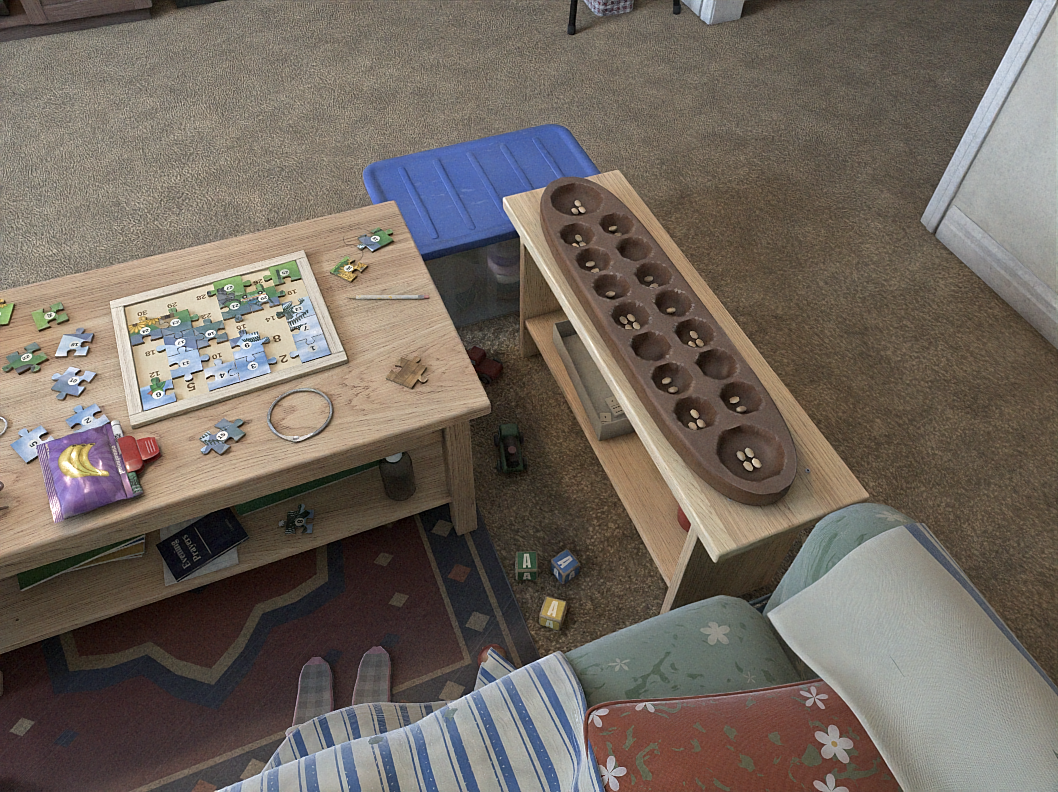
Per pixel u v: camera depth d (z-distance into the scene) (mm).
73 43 2817
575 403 1686
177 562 1429
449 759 966
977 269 2148
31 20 2752
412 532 1637
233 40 2851
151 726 1394
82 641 1485
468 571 1585
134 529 1246
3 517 1139
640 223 1535
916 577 935
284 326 1373
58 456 1150
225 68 2735
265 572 1577
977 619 902
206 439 1222
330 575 1575
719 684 1031
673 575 1391
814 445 1272
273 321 1379
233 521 1482
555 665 1061
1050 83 1827
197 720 1401
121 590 1408
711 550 1166
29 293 1417
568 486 1718
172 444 1222
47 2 2737
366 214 1568
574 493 1707
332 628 1508
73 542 1141
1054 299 1967
